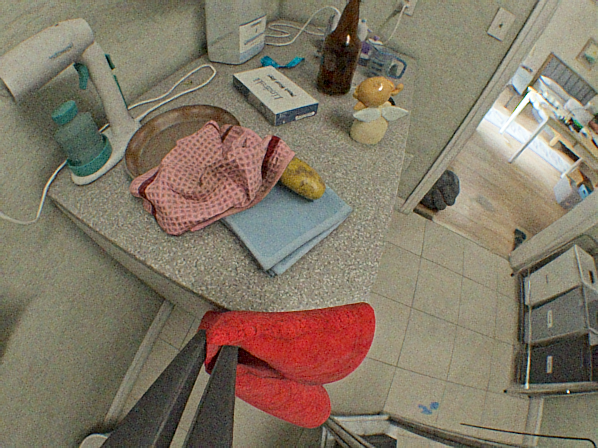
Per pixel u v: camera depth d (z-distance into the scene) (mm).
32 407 338
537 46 2971
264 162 347
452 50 712
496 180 1982
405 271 1371
